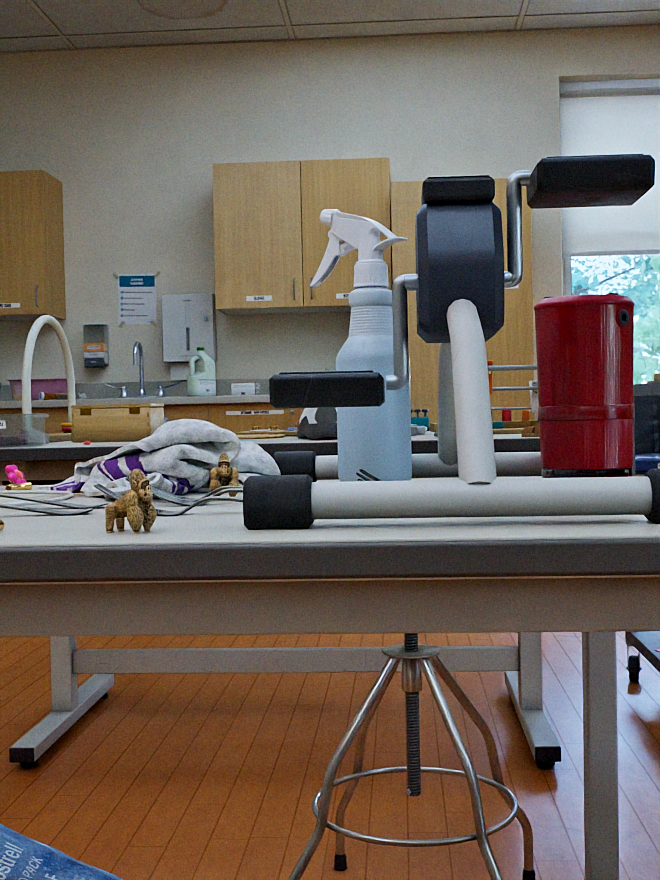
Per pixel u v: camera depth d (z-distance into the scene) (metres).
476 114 5.778
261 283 5.547
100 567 0.648
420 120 5.797
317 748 2.580
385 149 5.813
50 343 5.960
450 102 5.784
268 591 0.683
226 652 2.727
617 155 0.858
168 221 5.898
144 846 2.018
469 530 0.672
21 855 1.069
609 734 1.114
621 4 5.403
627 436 1.008
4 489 1.147
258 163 5.528
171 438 1.008
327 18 5.520
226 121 5.861
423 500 0.693
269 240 5.537
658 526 0.672
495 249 0.836
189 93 5.869
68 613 0.691
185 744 2.634
